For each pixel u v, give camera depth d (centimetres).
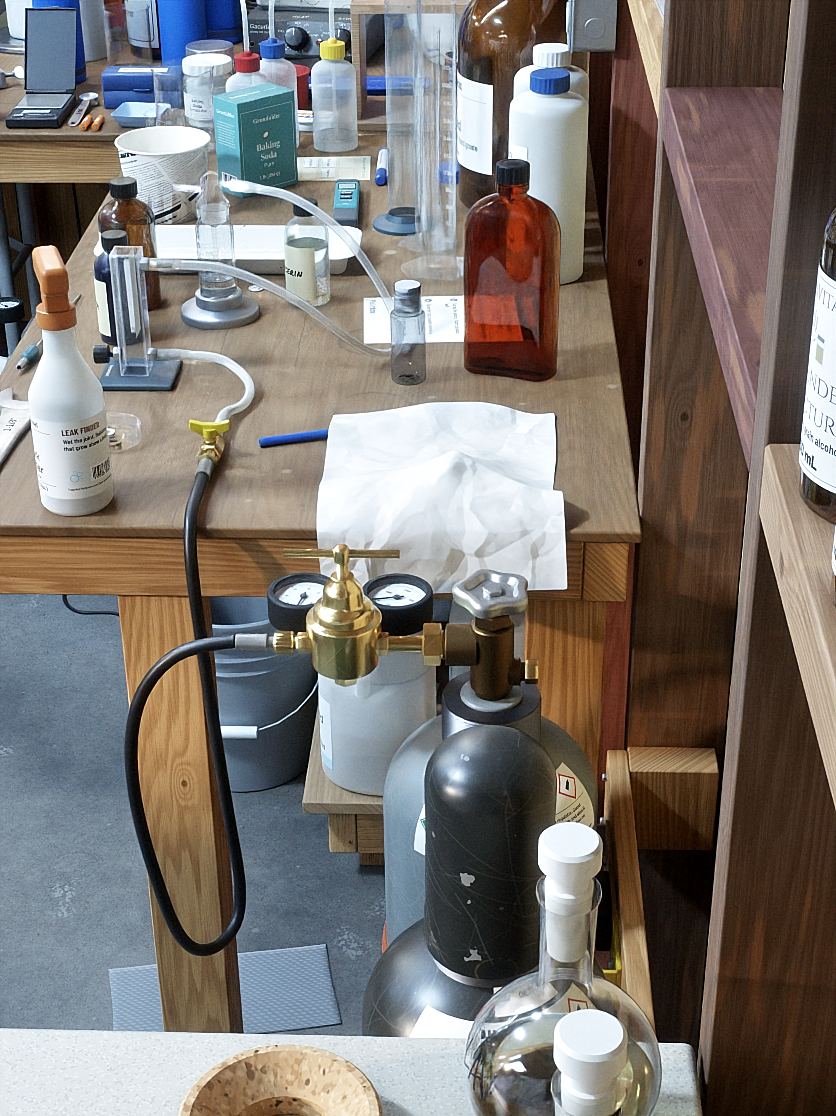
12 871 252.4
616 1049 76.4
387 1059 104.8
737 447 151.4
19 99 269.8
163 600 160.2
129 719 145.4
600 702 163.7
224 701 258.8
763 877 96.2
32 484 160.8
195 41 261.8
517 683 141.5
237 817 262.5
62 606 314.4
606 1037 76.9
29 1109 101.7
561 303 197.0
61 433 151.3
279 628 145.2
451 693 143.5
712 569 157.2
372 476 157.2
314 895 247.3
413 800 142.6
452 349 186.2
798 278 79.9
